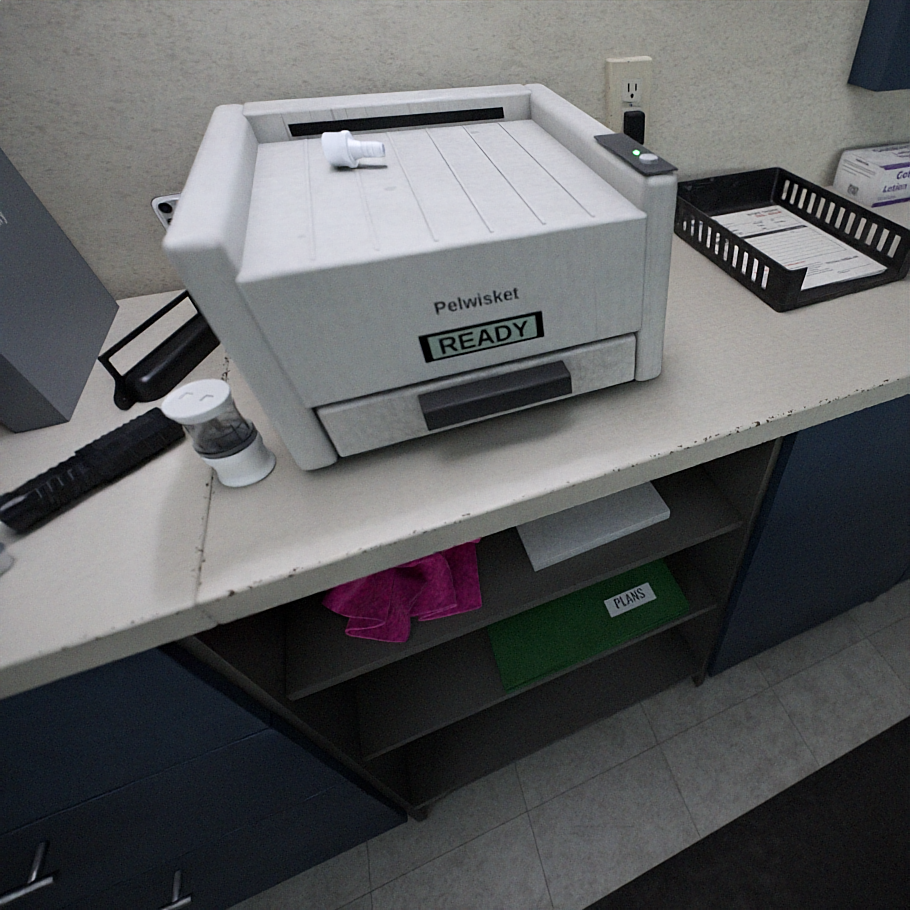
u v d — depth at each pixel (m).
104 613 0.392
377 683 0.858
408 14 0.649
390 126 0.604
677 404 0.578
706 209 0.954
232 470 0.468
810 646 1.326
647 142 0.859
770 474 0.707
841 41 0.904
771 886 0.983
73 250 0.633
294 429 0.447
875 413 0.677
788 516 0.776
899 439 0.761
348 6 0.622
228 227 0.365
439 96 0.612
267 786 0.654
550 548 0.725
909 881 0.993
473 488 0.486
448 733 1.070
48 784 0.481
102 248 0.674
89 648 0.385
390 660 0.639
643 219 0.454
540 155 0.559
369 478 0.492
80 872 0.604
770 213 0.955
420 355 0.450
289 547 0.437
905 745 1.159
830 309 0.731
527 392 0.491
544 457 0.517
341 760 0.733
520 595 0.693
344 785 0.746
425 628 0.658
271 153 0.544
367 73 0.670
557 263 0.447
